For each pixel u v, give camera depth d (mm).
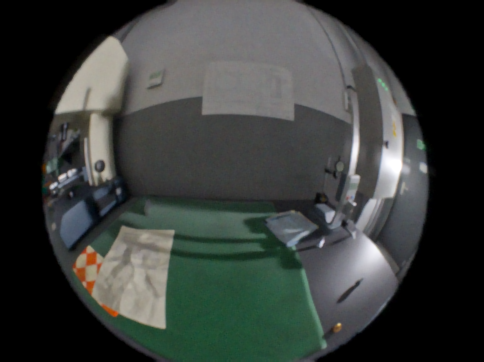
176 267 220
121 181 506
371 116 325
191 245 295
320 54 311
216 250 287
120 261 172
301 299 142
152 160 560
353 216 707
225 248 295
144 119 481
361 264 159
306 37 260
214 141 536
